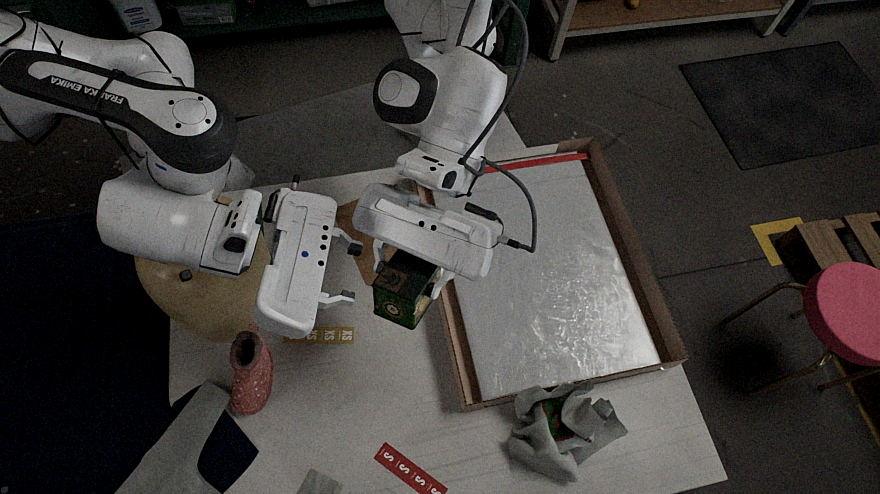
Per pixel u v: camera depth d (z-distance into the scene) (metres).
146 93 0.611
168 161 0.613
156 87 0.617
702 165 2.321
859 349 1.472
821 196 2.276
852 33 2.777
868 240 2.033
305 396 0.942
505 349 0.971
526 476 0.898
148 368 0.947
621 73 2.553
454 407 0.945
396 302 0.723
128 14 2.187
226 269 0.666
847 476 1.749
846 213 2.241
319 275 0.703
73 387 0.924
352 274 1.054
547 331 0.991
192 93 0.623
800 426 1.819
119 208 0.622
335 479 0.882
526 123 2.381
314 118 1.373
